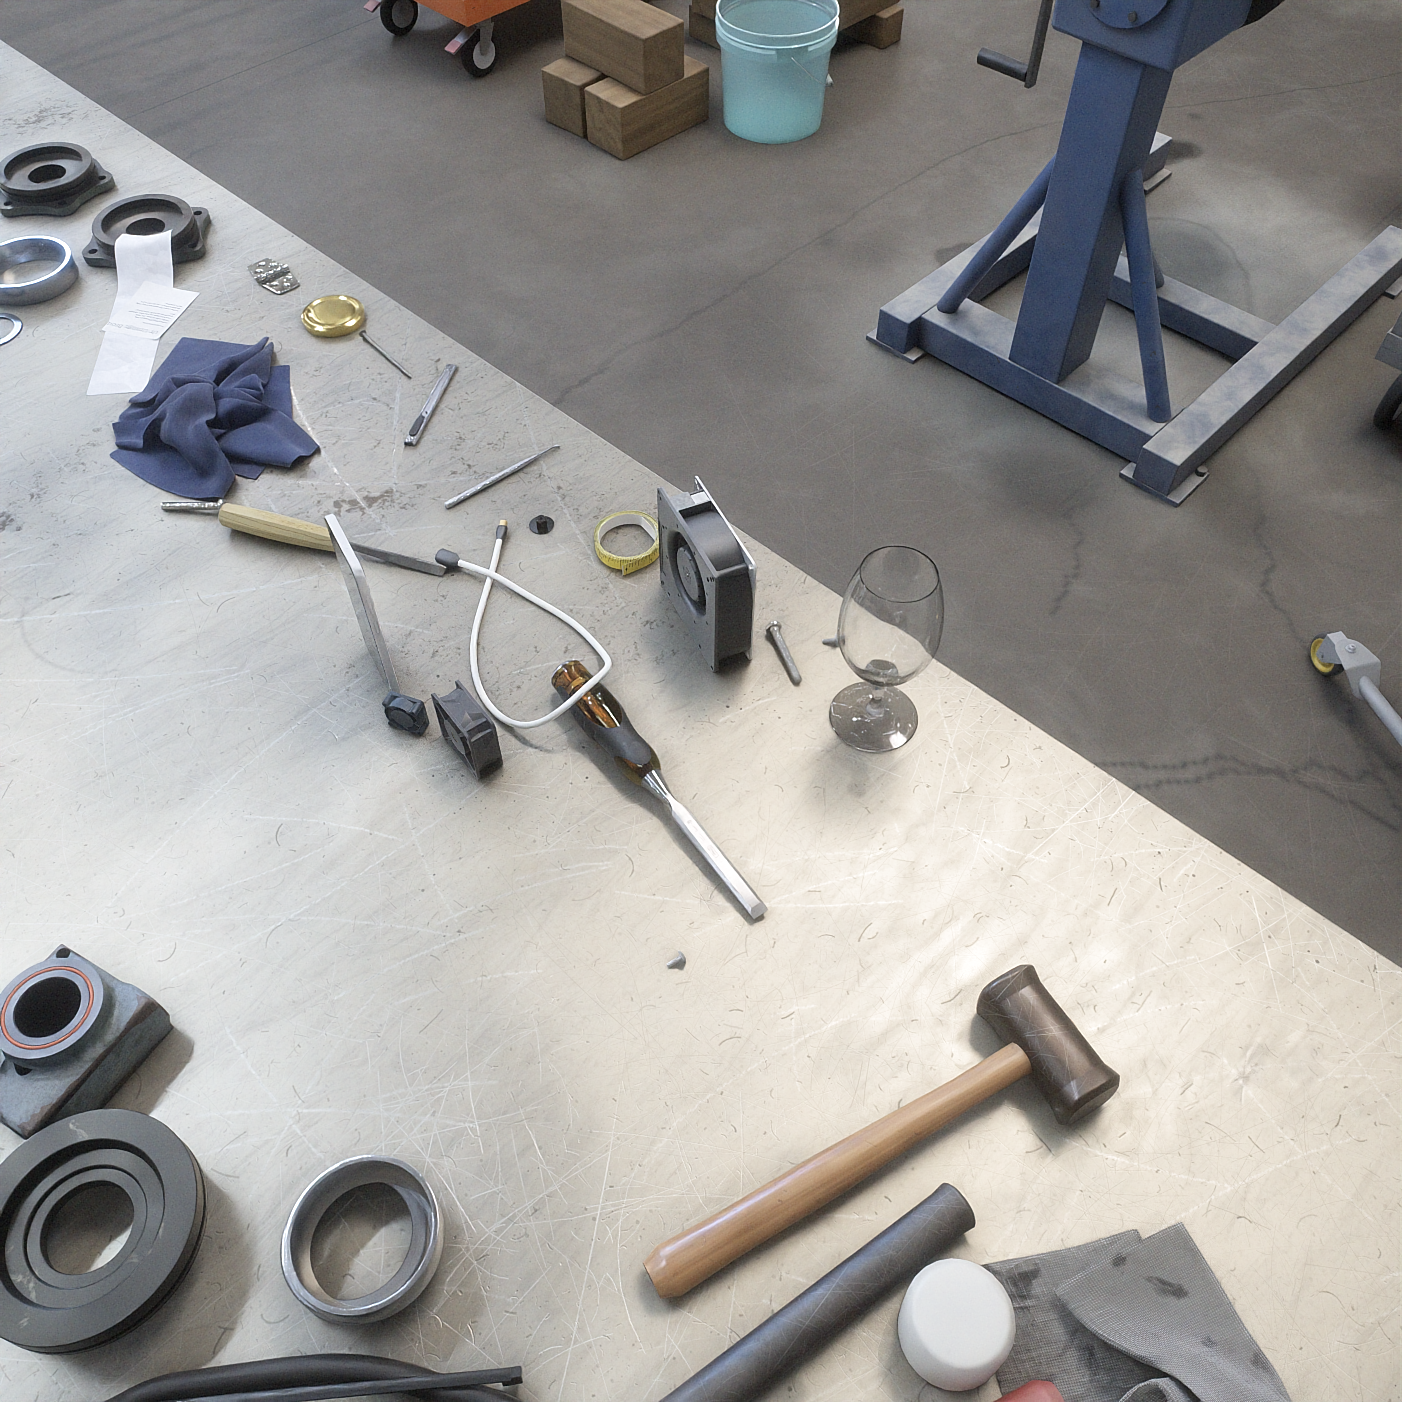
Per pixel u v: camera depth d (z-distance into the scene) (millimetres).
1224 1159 842
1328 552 2341
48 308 1438
